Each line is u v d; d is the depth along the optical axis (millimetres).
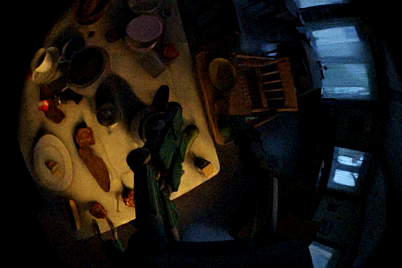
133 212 408
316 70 1827
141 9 289
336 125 2751
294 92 694
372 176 1812
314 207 3242
